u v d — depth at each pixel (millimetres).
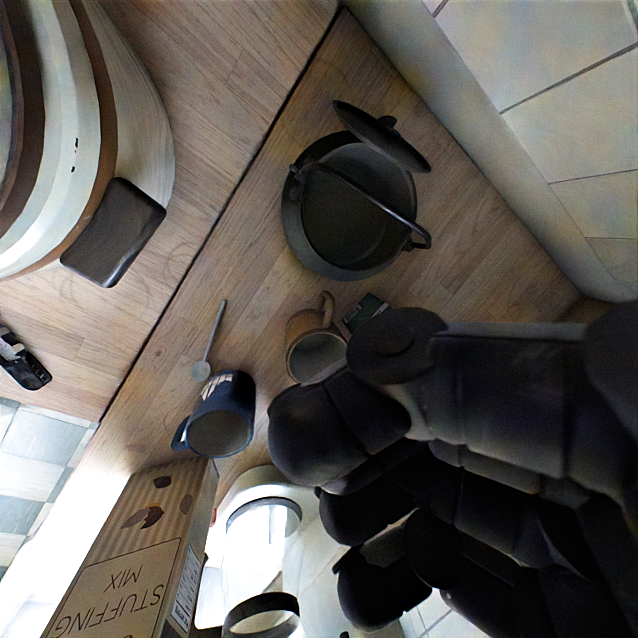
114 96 156
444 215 365
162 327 336
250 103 273
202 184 289
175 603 264
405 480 84
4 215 123
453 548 87
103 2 225
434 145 328
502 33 197
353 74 283
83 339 321
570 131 230
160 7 234
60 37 118
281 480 435
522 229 402
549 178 289
